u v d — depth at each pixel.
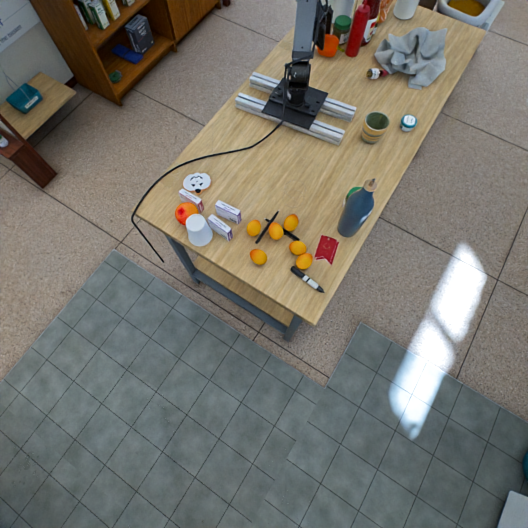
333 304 1.888
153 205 1.144
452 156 2.230
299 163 1.196
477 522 1.518
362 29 1.270
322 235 1.093
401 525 1.518
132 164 2.243
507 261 1.963
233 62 2.564
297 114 1.216
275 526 1.524
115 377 1.762
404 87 1.317
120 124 2.366
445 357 1.778
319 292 1.029
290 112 1.220
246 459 1.621
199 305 1.897
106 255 2.013
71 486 1.590
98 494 1.577
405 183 2.161
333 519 1.530
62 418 1.696
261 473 1.599
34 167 2.054
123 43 2.518
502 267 1.950
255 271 1.055
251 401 1.713
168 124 2.359
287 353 1.798
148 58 2.457
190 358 1.792
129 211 2.117
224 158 1.208
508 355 1.777
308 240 1.090
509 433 1.643
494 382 1.730
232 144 1.230
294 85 1.162
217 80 2.500
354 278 1.940
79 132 2.347
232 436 1.657
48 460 1.630
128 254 2.013
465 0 2.015
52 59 2.270
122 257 2.003
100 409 1.708
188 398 1.722
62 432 1.673
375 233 2.039
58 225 2.090
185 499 1.566
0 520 1.545
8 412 1.709
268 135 1.200
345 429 1.661
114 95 2.336
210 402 1.714
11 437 1.668
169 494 1.573
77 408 1.711
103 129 2.353
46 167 2.126
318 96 1.245
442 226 2.049
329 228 1.104
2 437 1.668
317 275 1.048
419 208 2.095
